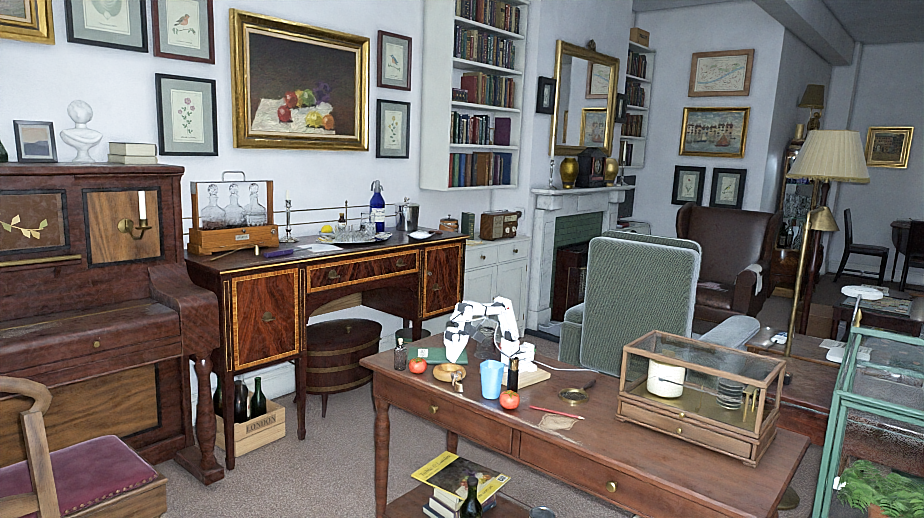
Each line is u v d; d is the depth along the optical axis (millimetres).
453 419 1743
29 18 2198
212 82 2758
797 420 1818
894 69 7086
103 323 2032
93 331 1987
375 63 3536
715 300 4311
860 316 1265
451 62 3682
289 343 2710
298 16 3090
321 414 3144
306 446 2811
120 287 2278
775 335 2816
